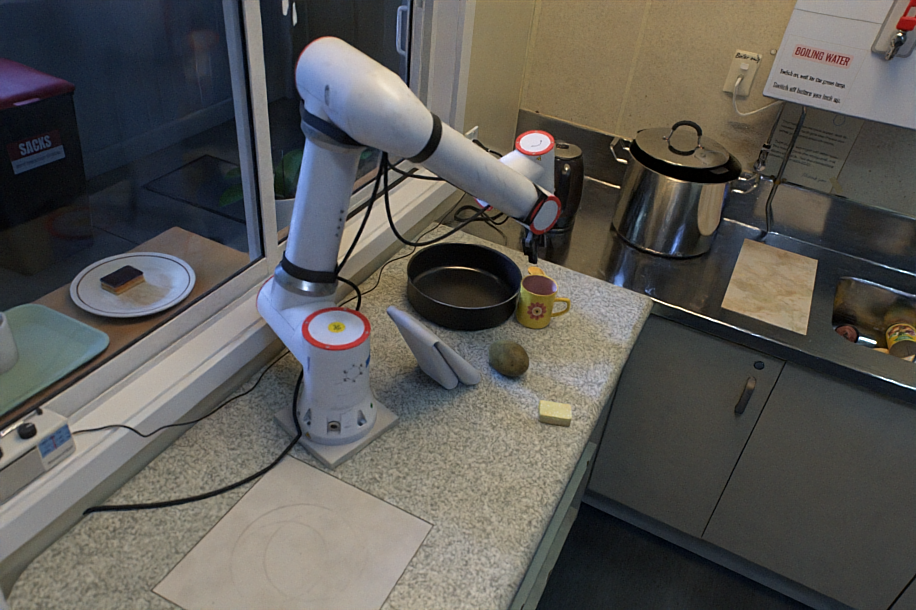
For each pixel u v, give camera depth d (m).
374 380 1.457
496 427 1.391
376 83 1.038
